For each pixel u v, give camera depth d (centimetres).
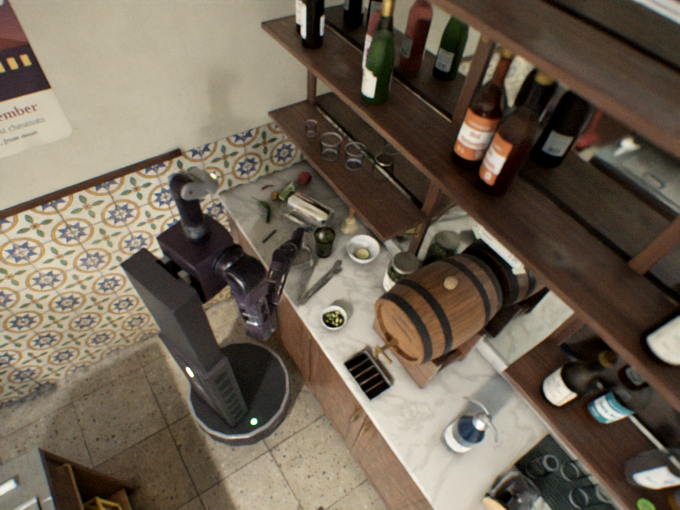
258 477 209.0
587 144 90.5
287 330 208.8
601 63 69.3
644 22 71.6
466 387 150.6
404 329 129.2
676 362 75.7
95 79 131.0
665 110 62.1
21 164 136.4
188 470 208.6
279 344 252.2
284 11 150.7
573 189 98.1
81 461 207.1
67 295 189.6
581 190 96.5
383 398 146.4
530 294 125.1
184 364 154.7
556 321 120.9
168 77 144.3
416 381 149.0
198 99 157.0
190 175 103.0
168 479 205.5
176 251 113.2
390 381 150.2
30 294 176.9
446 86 117.3
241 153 188.4
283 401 208.1
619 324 83.7
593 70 67.6
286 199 199.2
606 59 70.3
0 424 214.1
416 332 119.4
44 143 135.9
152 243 197.0
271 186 203.6
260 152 194.5
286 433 222.5
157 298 109.4
